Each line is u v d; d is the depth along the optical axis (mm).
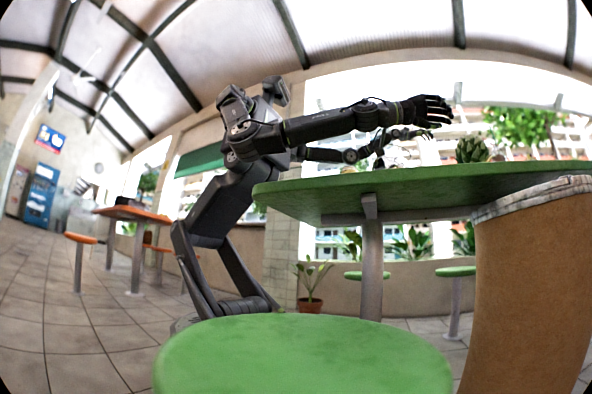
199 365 112
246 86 3217
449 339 752
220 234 882
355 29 2096
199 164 3211
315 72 2548
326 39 2318
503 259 256
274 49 2574
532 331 129
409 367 113
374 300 586
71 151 3608
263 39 2436
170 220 1441
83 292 801
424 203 550
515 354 140
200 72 2999
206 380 94
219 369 114
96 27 1473
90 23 1310
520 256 212
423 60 1886
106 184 4986
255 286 773
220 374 107
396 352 146
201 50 2615
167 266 2819
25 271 442
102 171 4809
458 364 488
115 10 1352
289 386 104
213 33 2352
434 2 1370
